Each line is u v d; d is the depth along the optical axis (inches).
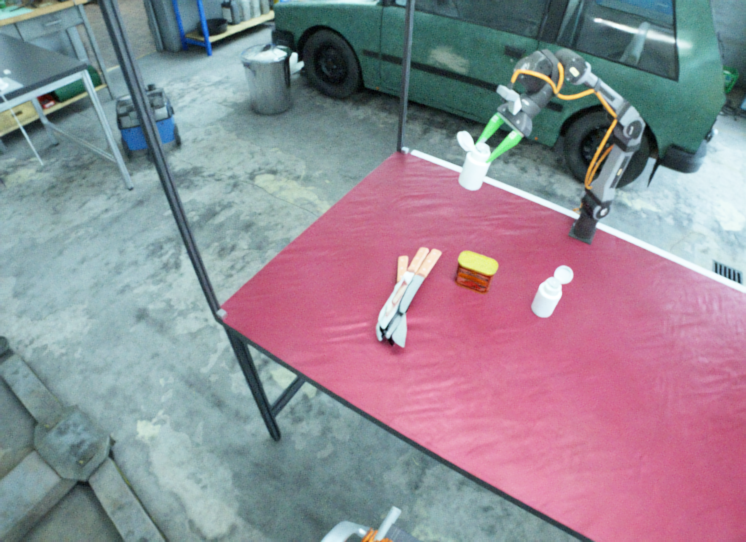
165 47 178.93
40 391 66.02
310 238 50.19
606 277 47.70
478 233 51.79
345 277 46.34
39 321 79.92
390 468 64.85
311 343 40.65
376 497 61.75
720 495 31.28
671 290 46.70
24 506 53.20
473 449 34.24
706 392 37.79
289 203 106.72
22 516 52.40
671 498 31.24
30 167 116.59
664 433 35.05
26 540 54.05
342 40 128.92
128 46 23.15
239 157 120.19
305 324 42.08
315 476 63.52
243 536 57.03
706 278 48.25
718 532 29.39
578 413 36.45
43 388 66.43
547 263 48.84
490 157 38.17
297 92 149.08
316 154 121.76
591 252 50.40
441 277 46.81
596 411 36.57
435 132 132.63
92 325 79.94
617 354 40.68
